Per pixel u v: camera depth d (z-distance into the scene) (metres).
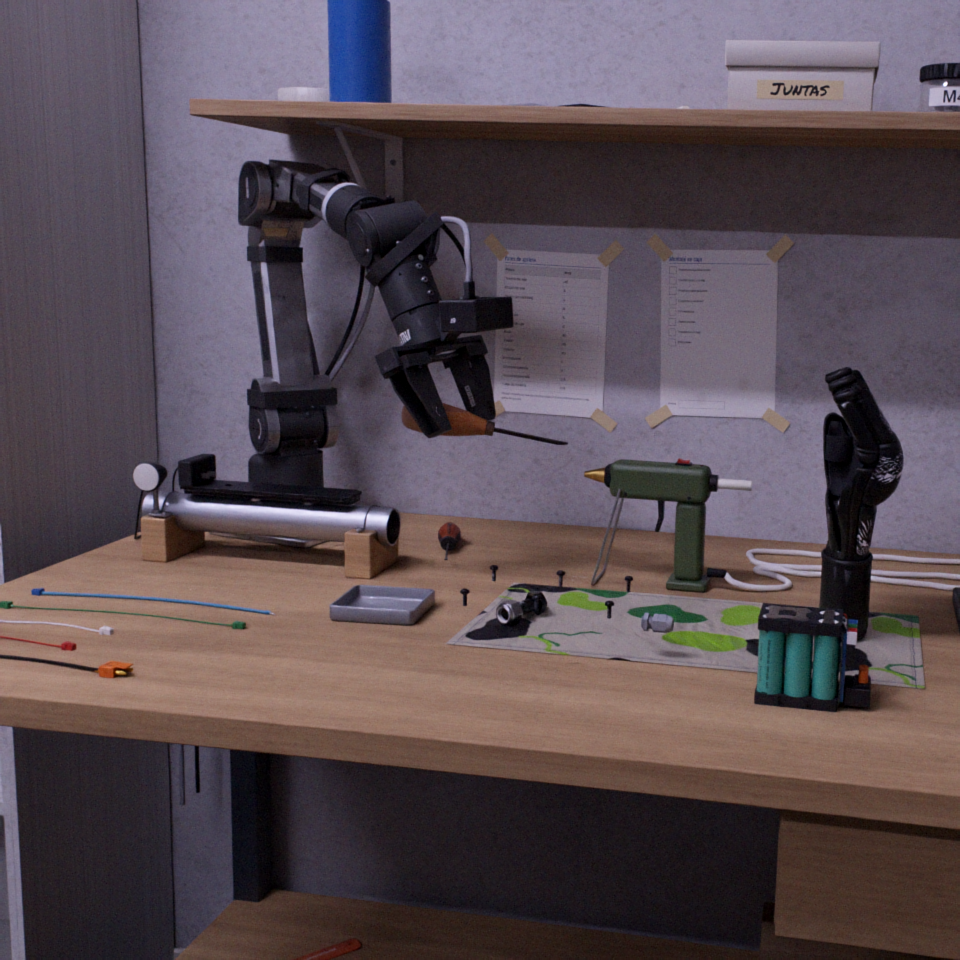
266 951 1.583
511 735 0.909
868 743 0.918
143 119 1.601
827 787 0.853
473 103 1.522
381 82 1.370
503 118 1.292
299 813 1.736
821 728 0.943
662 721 0.945
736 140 1.409
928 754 0.902
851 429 1.099
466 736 0.905
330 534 1.327
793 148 1.463
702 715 0.960
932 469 1.499
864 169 1.453
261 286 1.463
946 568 1.434
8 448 1.388
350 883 1.740
